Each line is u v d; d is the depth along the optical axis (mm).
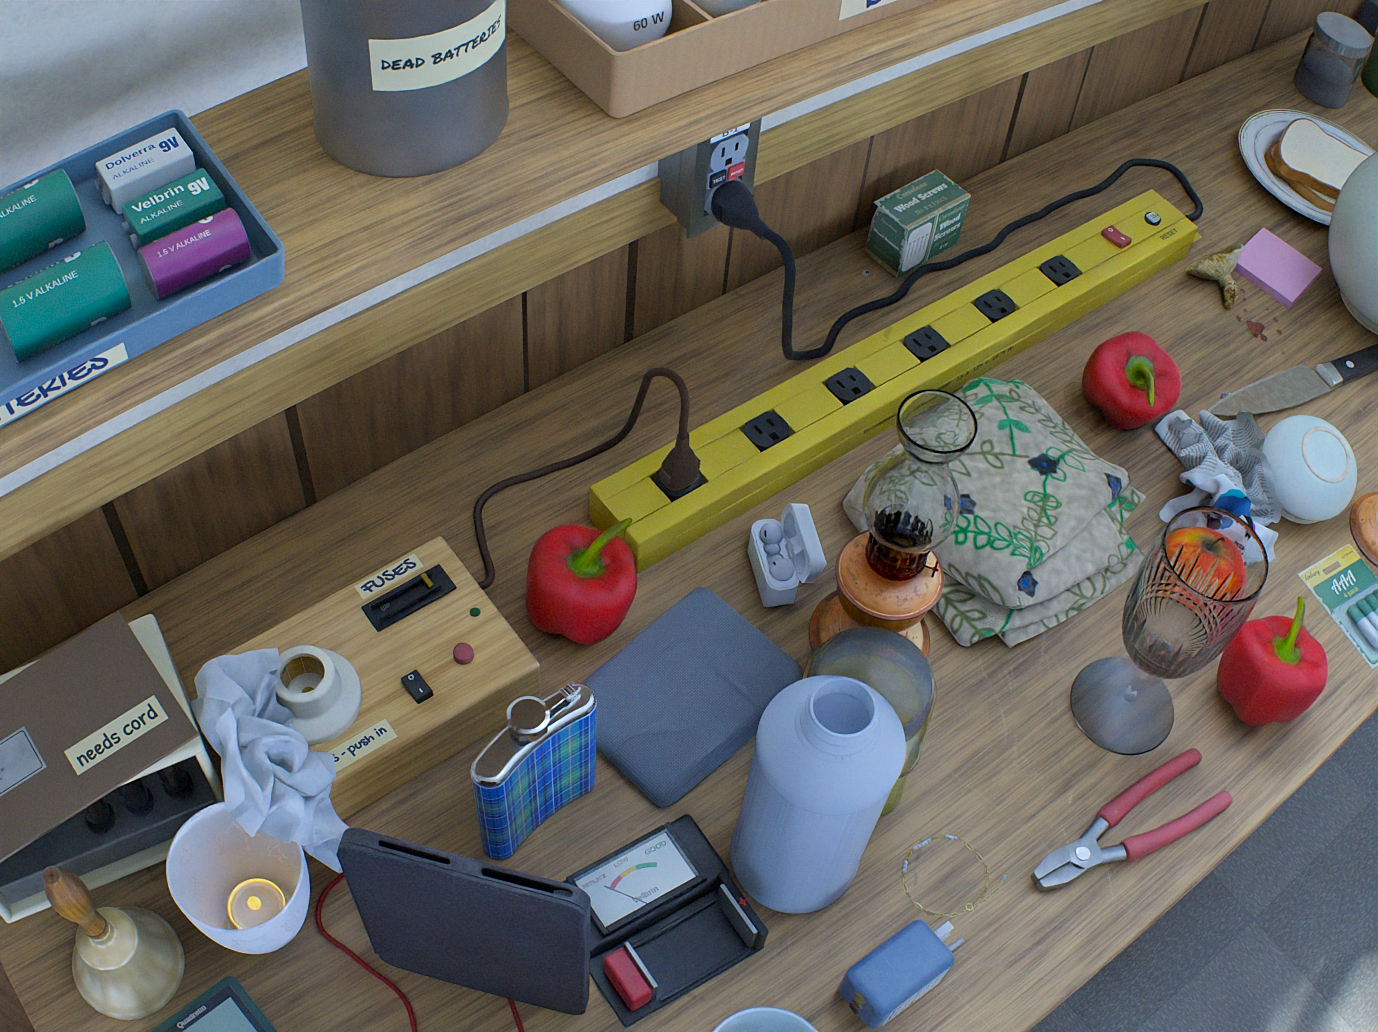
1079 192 1398
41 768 833
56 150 743
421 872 753
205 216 651
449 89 659
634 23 709
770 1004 923
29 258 638
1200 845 1007
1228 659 1047
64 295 592
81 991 876
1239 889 1947
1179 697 1079
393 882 777
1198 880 993
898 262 1299
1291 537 1177
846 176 1273
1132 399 1176
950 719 1056
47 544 957
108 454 934
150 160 662
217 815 884
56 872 769
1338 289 1367
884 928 959
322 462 1099
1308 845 1992
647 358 1235
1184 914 1922
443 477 1149
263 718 925
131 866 926
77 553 984
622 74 701
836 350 1256
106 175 655
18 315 583
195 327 629
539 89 739
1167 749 1052
